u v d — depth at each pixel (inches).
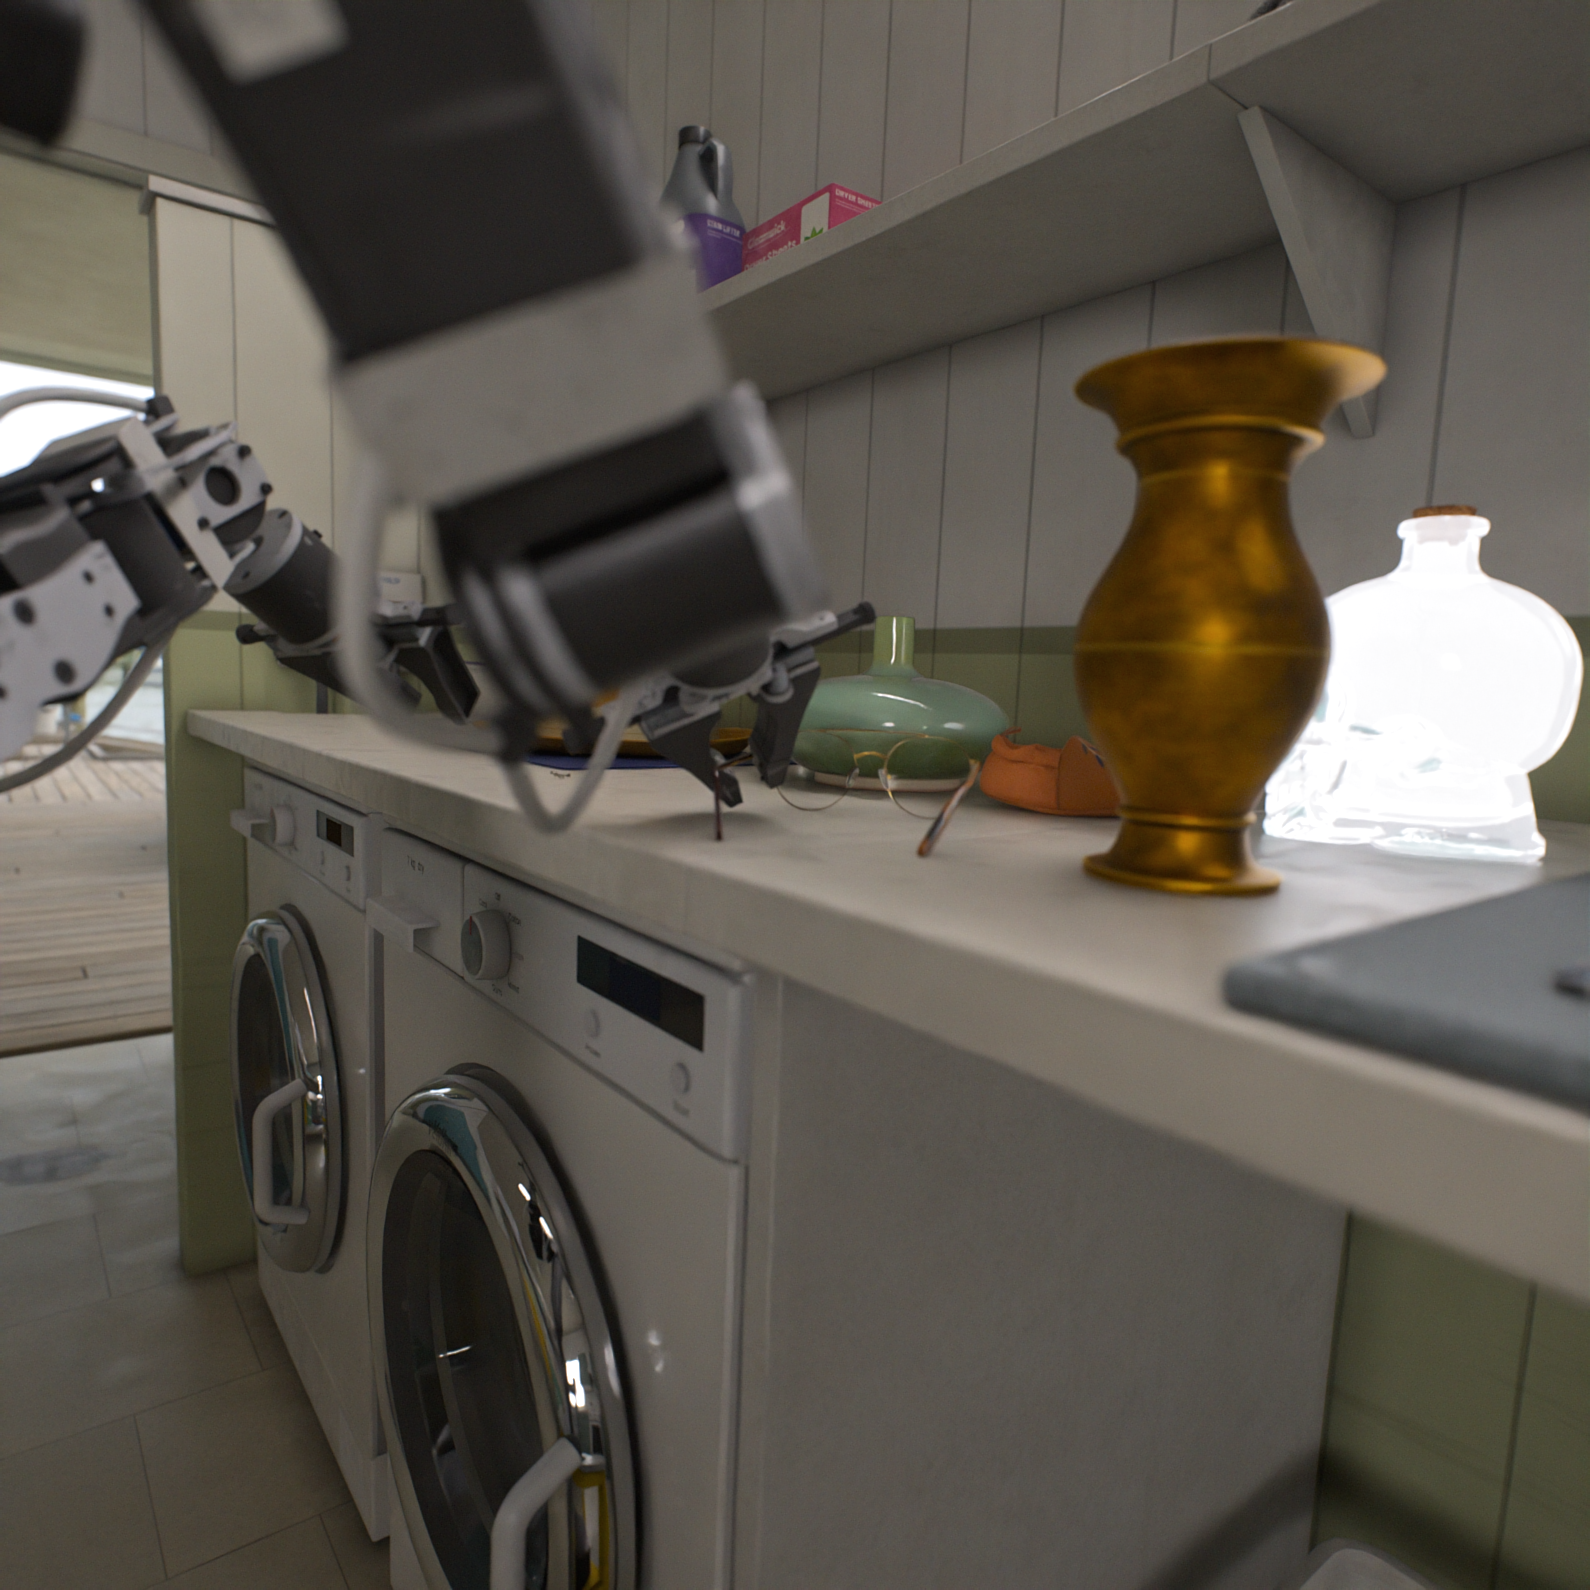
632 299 7.49
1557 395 29.87
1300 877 18.66
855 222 37.40
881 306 43.56
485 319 7.41
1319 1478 36.63
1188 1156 27.94
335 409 63.99
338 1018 45.65
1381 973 10.39
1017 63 44.50
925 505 49.85
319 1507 47.64
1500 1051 8.69
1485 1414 32.40
